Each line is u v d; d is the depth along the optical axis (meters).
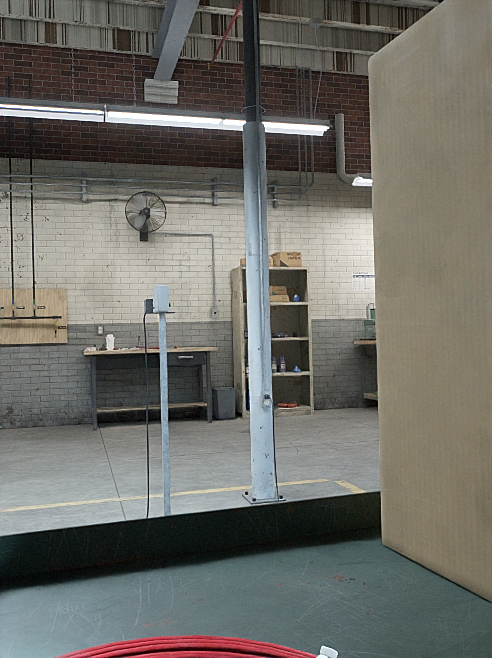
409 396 0.557
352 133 8.519
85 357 7.536
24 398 7.344
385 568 0.546
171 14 6.781
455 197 0.495
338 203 8.445
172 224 7.844
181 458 5.234
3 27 7.272
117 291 7.650
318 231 8.362
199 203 7.940
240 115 6.726
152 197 7.784
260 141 3.850
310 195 8.341
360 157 8.544
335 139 8.451
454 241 0.498
